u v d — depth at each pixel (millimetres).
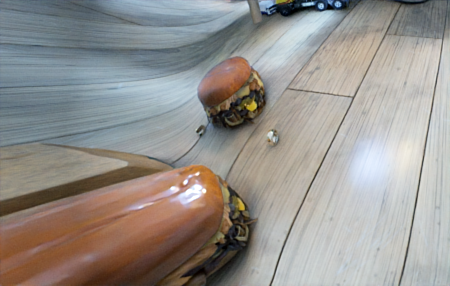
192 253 165
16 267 154
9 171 250
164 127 352
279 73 427
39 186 236
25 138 341
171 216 161
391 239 229
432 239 227
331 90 386
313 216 248
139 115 374
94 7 656
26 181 241
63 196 240
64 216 168
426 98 363
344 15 582
